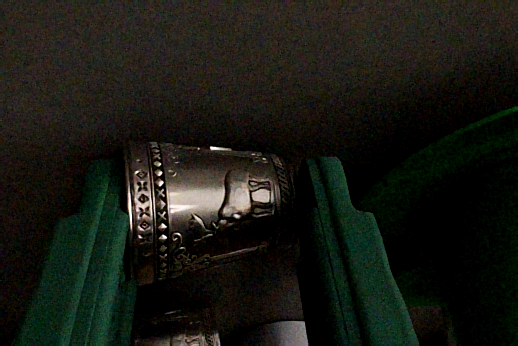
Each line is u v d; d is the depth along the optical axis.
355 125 0.154
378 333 0.094
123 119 0.141
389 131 0.158
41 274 0.101
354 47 0.130
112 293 0.101
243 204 0.132
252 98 0.140
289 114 0.147
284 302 0.254
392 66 0.137
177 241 0.126
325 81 0.138
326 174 0.130
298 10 0.119
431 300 0.231
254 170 0.139
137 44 0.122
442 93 0.147
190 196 0.127
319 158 0.136
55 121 0.139
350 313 0.098
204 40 0.123
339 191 0.125
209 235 0.129
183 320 0.229
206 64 0.129
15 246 0.187
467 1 0.123
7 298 0.219
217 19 0.119
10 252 0.190
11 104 0.133
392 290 0.102
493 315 0.137
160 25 0.119
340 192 0.125
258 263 0.218
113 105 0.137
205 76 0.132
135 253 0.122
